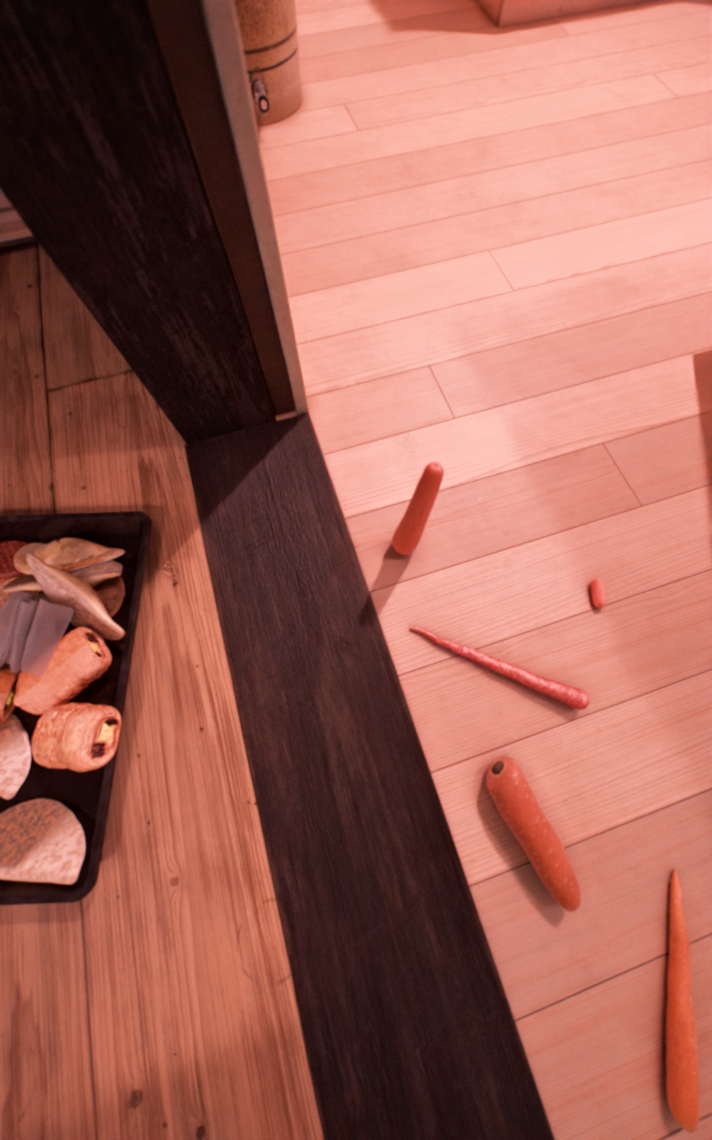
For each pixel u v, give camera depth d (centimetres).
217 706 48.8
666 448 60.9
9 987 40.0
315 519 56.8
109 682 49.6
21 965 40.6
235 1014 39.2
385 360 67.0
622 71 97.2
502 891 42.4
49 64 24.7
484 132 89.0
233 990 39.8
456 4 109.3
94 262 35.1
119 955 40.8
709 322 69.5
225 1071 37.9
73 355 67.9
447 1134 36.1
